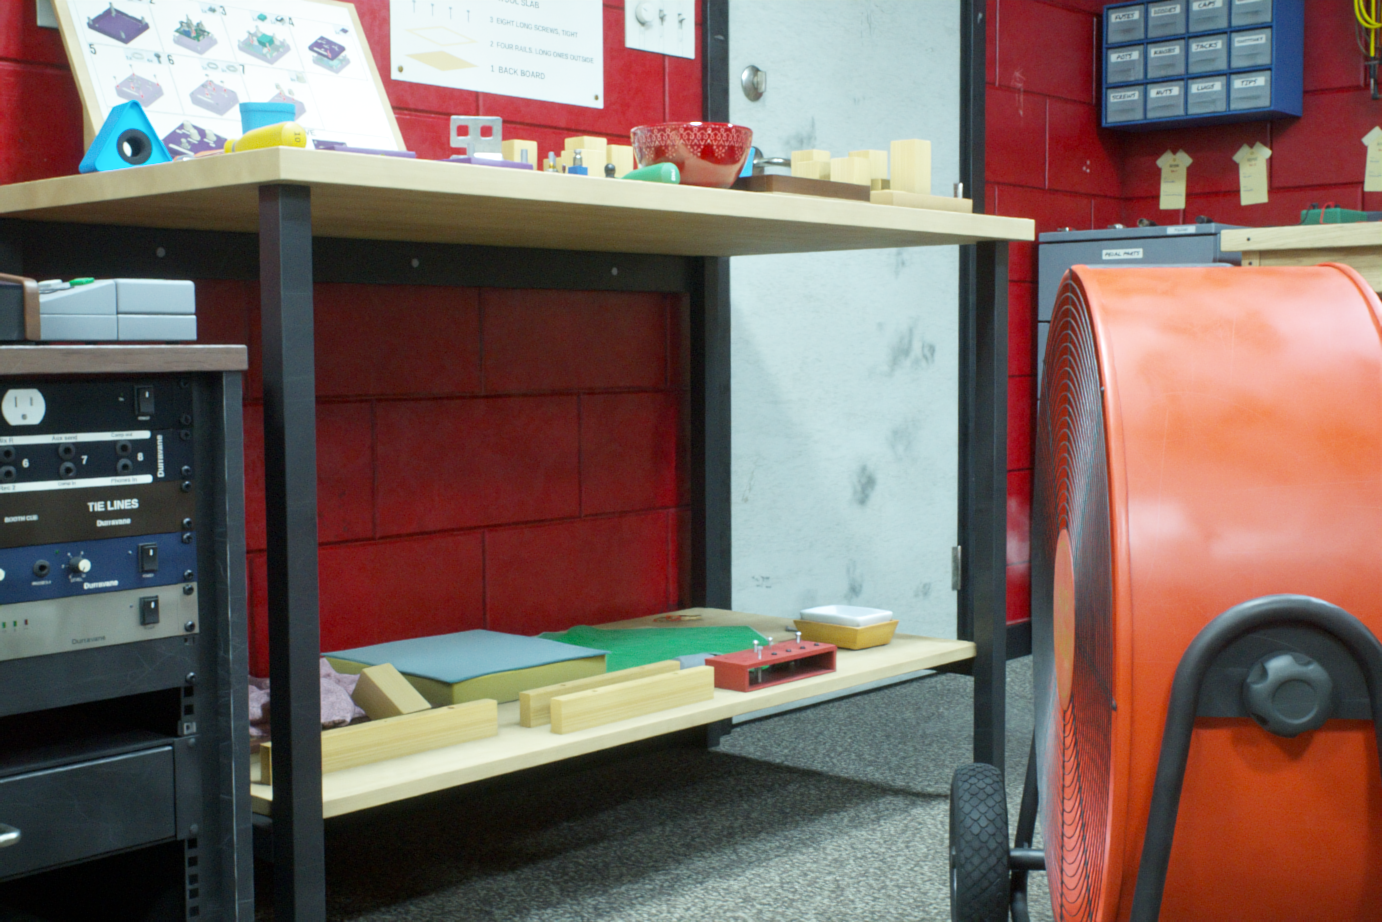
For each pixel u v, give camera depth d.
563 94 2.662
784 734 3.000
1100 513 1.333
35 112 2.032
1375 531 1.251
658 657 2.406
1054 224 3.775
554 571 2.693
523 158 1.845
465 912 2.062
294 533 1.591
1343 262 3.198
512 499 2.621
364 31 2.380
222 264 2.191
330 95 2.216
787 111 3.073
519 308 2.615
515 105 2.592
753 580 3.056
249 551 2.277
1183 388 1.321
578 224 2.103
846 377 3.235
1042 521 1.776
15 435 1.430
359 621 2.416
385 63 2.409
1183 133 3.893
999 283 2.472
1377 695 1.213
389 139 2.255
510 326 2.603
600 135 2.728
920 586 3.447
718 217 2.002
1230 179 3.824
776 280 3.069
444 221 2.041
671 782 2.674
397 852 2.310
